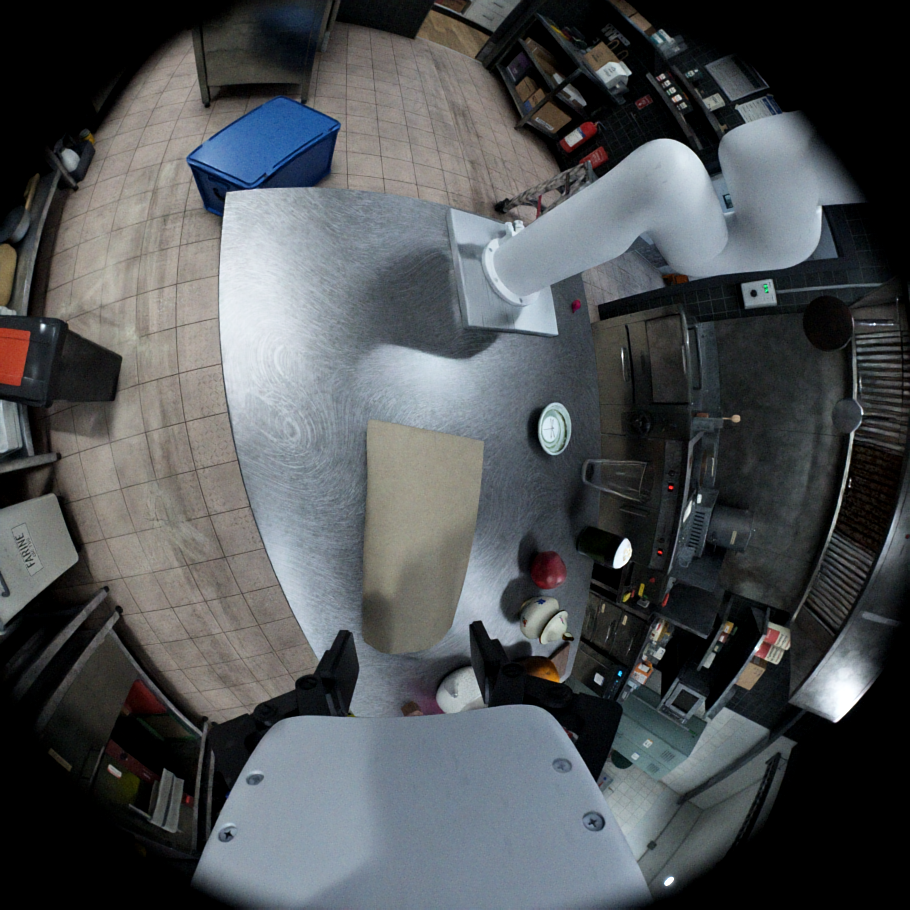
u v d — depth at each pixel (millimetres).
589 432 540
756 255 114
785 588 811
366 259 288
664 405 1189
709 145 549
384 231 291
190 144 488
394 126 966
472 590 431
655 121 726
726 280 968
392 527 305
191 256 702
